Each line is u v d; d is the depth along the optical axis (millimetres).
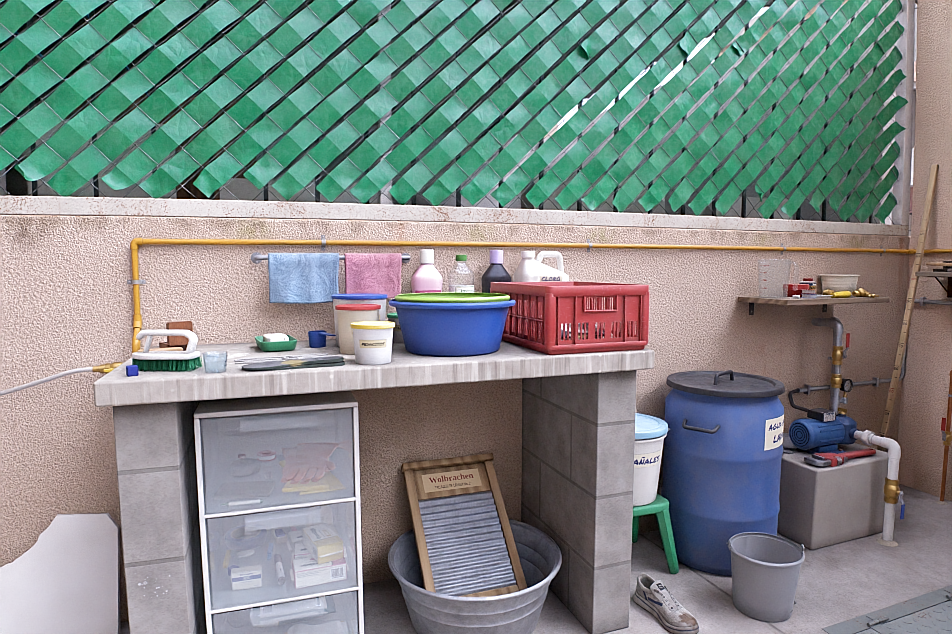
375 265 1726
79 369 1503
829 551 2036
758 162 2303
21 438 1514
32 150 1501
